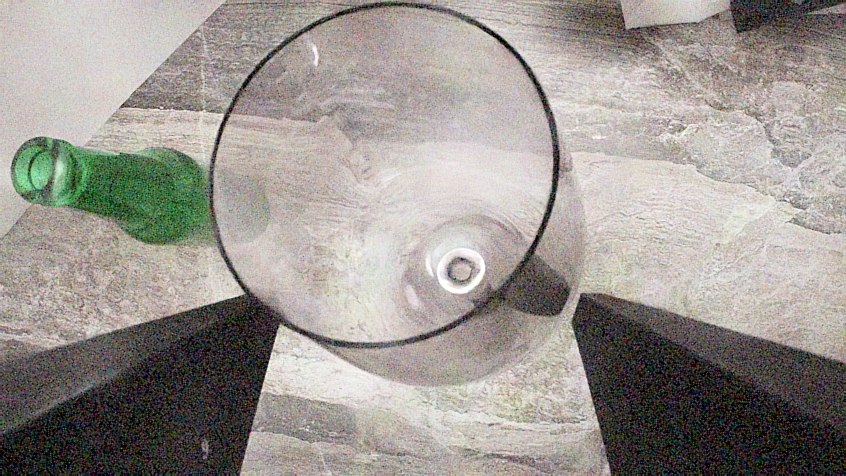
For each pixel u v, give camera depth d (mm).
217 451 86
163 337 74
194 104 373
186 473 74
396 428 366
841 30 350
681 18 342
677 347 70
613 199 359
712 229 355
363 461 367
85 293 377
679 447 69
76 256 377
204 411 81
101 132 377
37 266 379
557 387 361
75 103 336
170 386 70
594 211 359
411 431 365
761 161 354
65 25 278
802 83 352
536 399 361
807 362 59
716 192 355
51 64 293
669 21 347
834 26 350
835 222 351
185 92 373
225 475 89
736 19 102
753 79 354
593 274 359
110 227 376
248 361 102
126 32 321
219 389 87
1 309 381
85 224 377
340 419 368
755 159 354
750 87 354
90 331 377
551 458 361
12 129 307
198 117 373
